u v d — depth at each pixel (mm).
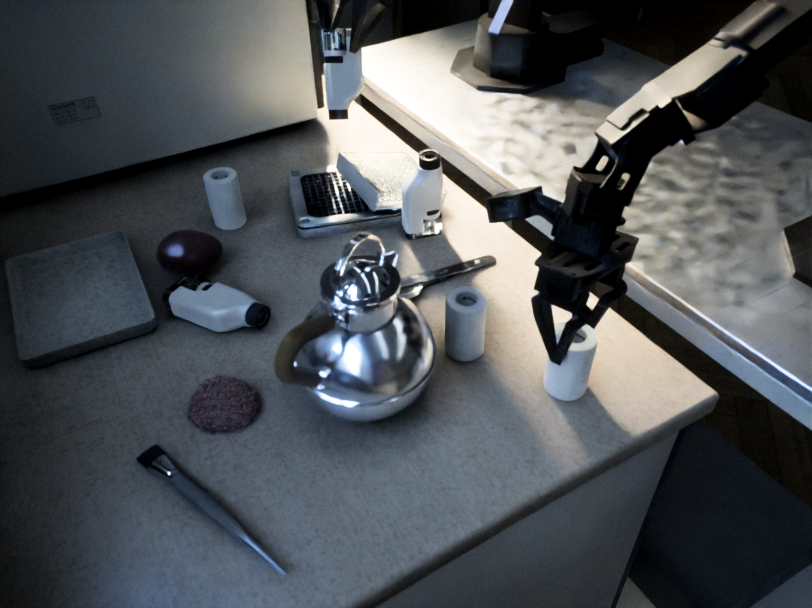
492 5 1195
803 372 685
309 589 562
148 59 962
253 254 902
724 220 880
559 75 1202
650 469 742
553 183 957
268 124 1110
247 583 567
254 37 1019
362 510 613
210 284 810
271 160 1087
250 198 1004
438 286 846
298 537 596
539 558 725
